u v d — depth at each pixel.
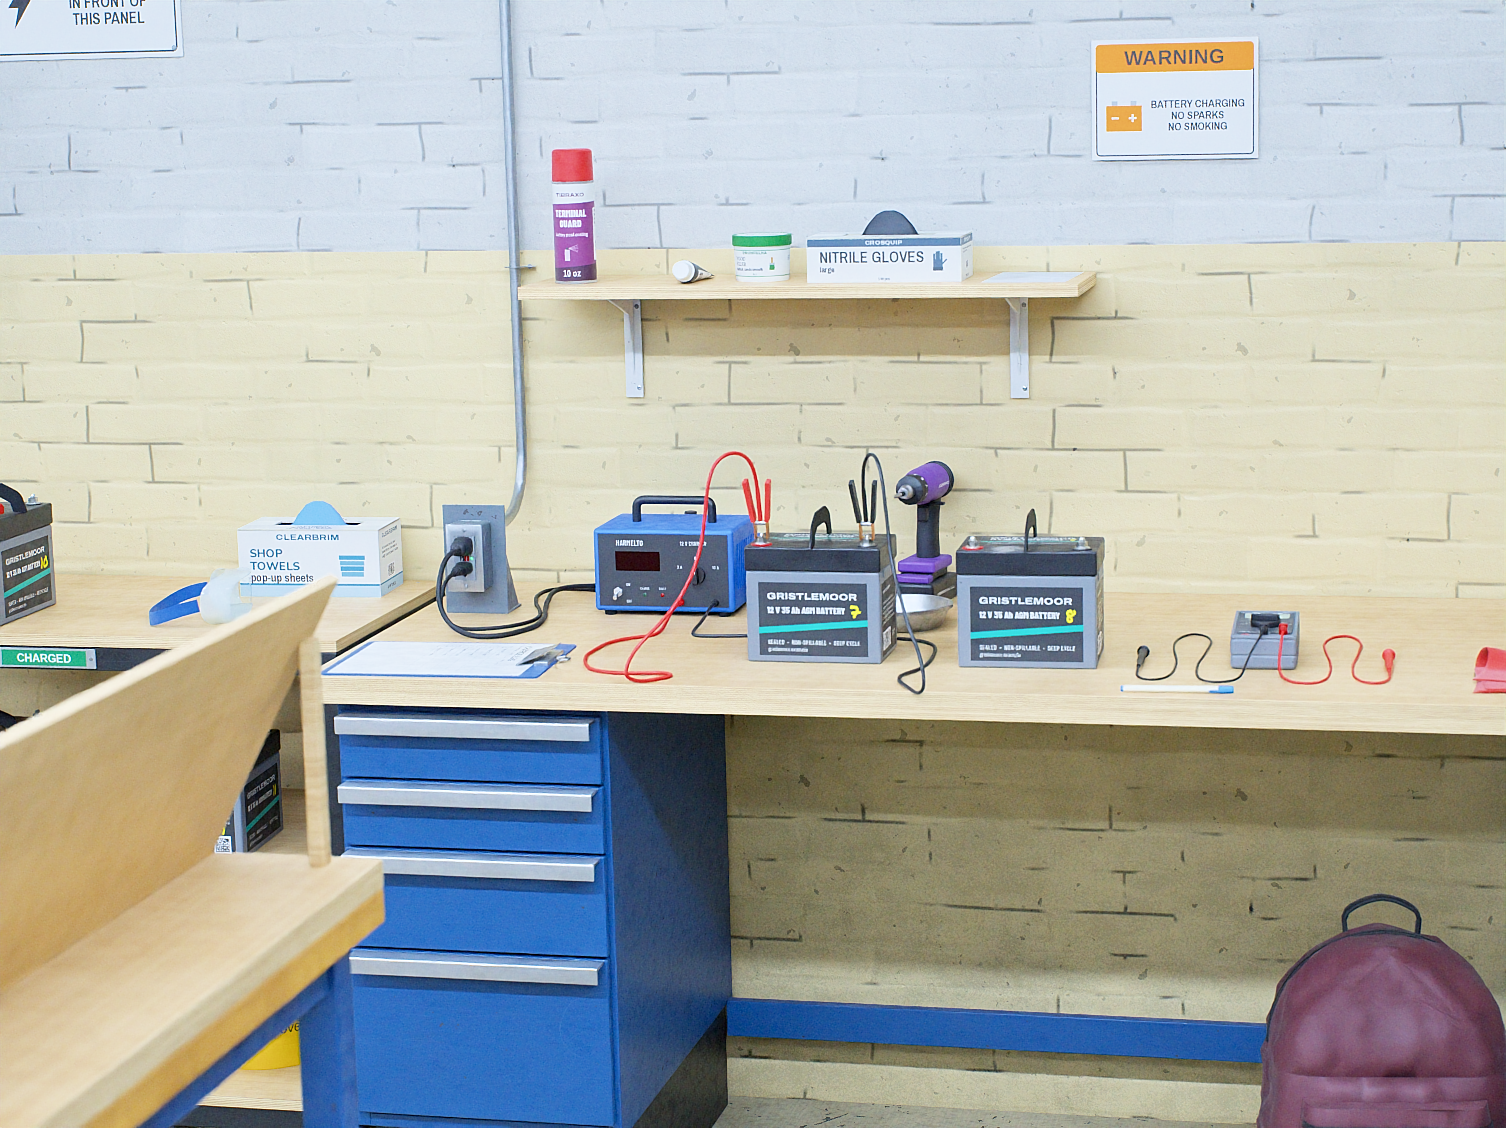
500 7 4.853
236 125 5.013
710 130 4.835
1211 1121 4.923
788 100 4.798
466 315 4.979
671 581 4.687
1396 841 4.778
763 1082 5.087
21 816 2.492
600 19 4.845
